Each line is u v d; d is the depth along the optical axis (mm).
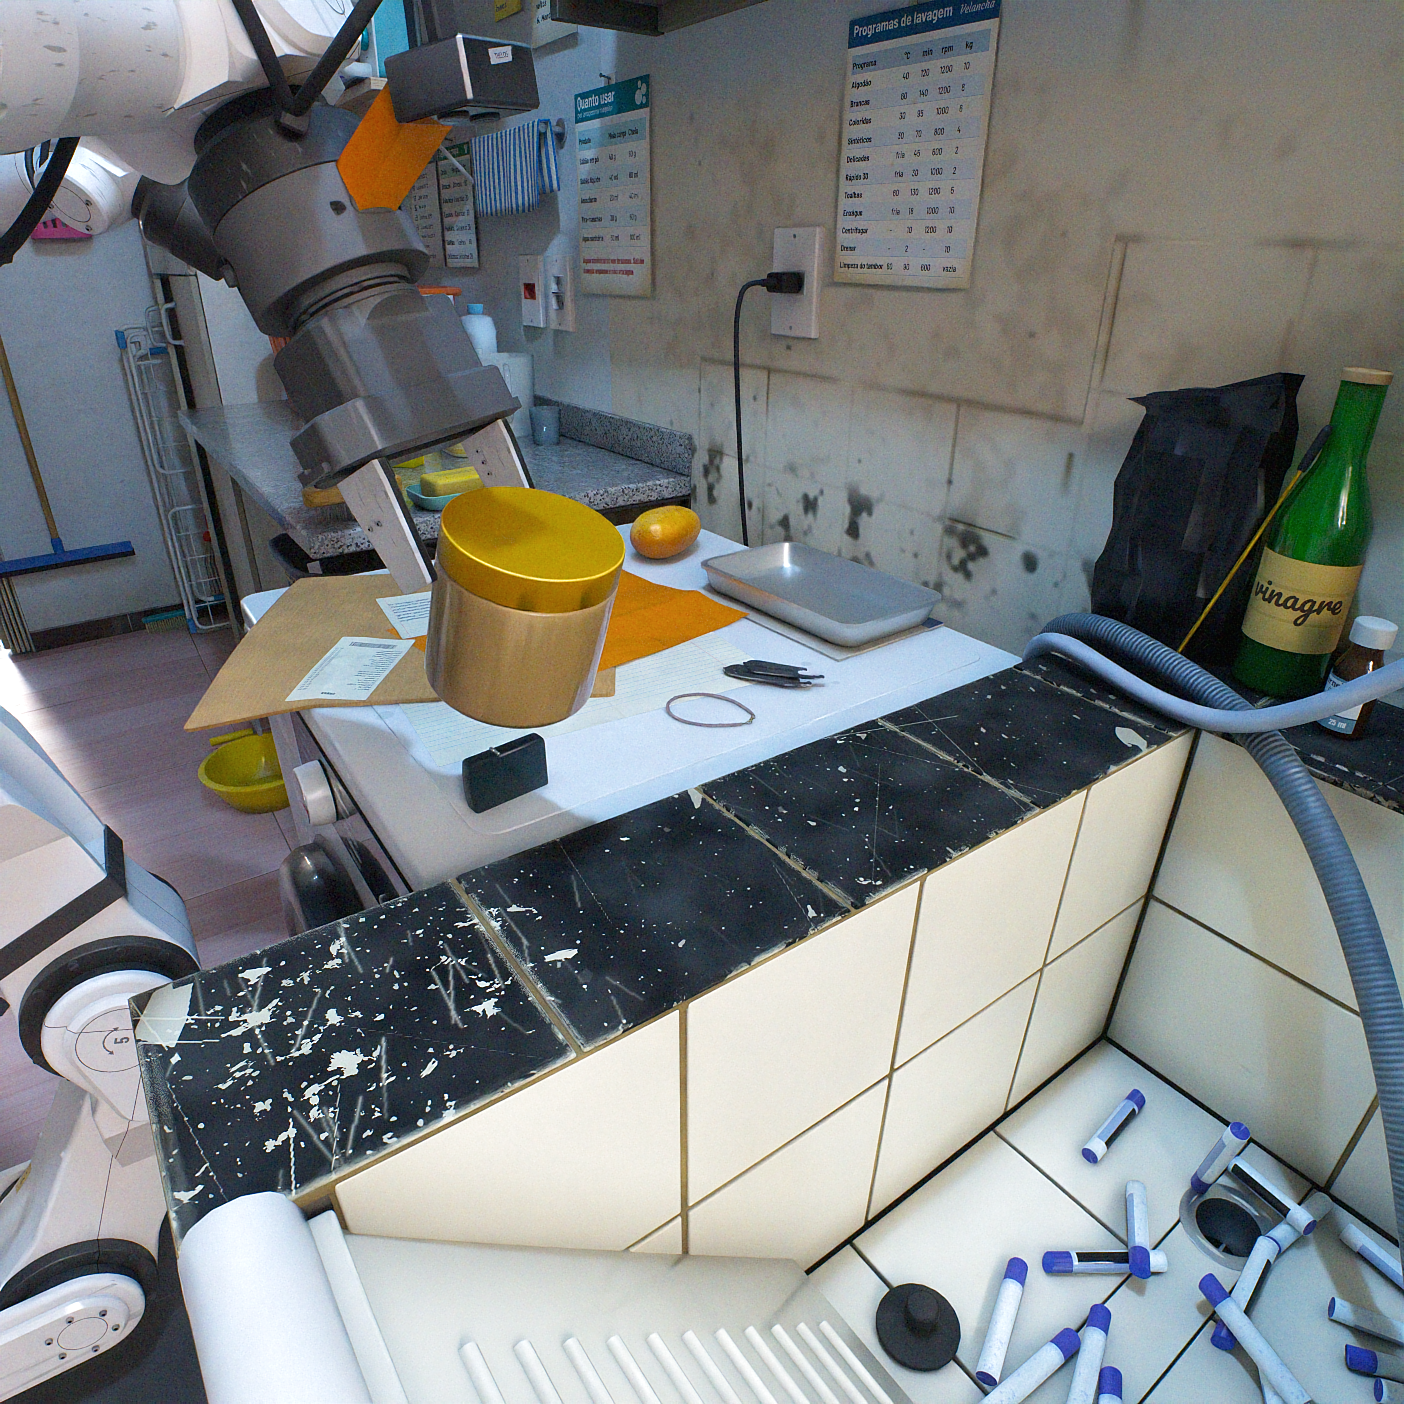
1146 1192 617
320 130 365
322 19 353
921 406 926
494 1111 333
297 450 389
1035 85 730
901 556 1006
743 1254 504
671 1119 406
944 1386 506
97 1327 783
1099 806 557
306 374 388
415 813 570
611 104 1213
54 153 331
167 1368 849
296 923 954
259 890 1795
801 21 912
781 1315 470
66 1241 783
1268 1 575
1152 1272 565
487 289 1701
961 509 920
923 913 472
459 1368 288
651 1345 369
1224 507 645
